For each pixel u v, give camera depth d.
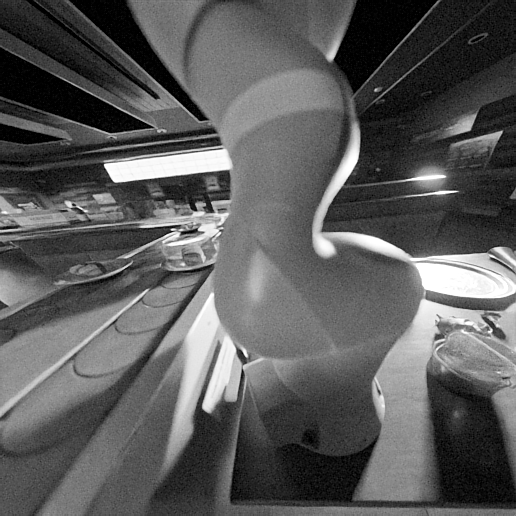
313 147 0.132
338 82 0.135
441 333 0.472
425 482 0.248
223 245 0.160
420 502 0.234
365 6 1.275
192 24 0.130
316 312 0.132
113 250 1.131
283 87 0.125
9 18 1.319
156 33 0.152
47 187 6.729
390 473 0.259
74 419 0.145
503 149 2.652
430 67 2.539
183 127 3.758
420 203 1.227
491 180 2.849
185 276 0.385
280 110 0.128
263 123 0.133
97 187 6.715
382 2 1.259
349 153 0.151
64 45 1.582
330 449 0.276
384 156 5.083
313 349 0.147
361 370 0.223
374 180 5.459
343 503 0.240
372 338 0.150
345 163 0.152
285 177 0.133
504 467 0.254
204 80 0.150
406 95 3.365
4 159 4.604
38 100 1.944
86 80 1.874
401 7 1.312
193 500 0.200
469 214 3.243
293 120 0.128
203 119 2.884
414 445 0.283
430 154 3.846
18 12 1.286
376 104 3.635
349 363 0.224
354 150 0.158
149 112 2.967
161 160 5.147
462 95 3.083
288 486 0.257
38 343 0.229
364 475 0.260
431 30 1.872
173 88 1.987
